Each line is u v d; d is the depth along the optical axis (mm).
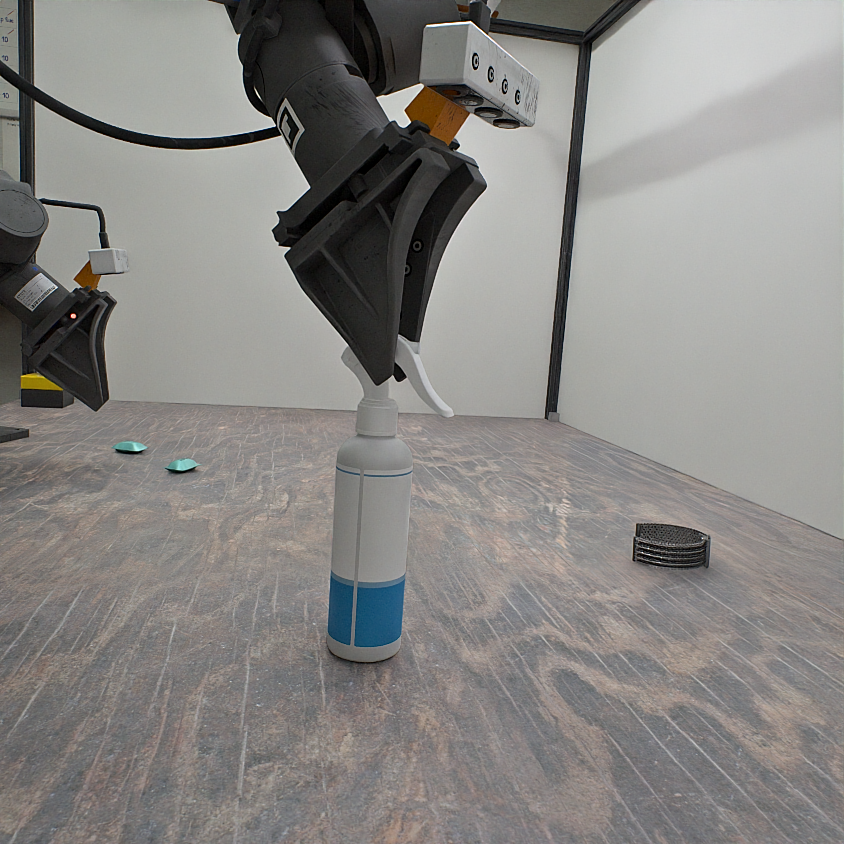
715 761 338
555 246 1492
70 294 745
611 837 282
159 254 1357
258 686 377
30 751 311
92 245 1334
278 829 274
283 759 317
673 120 1104
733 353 931
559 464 1042
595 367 1346
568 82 1445
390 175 348
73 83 1288
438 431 1272
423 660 418
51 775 296
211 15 1311
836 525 747
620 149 1280
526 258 1485
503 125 387
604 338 1313
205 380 1408
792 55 843
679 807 303
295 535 632
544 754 334
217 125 1341
